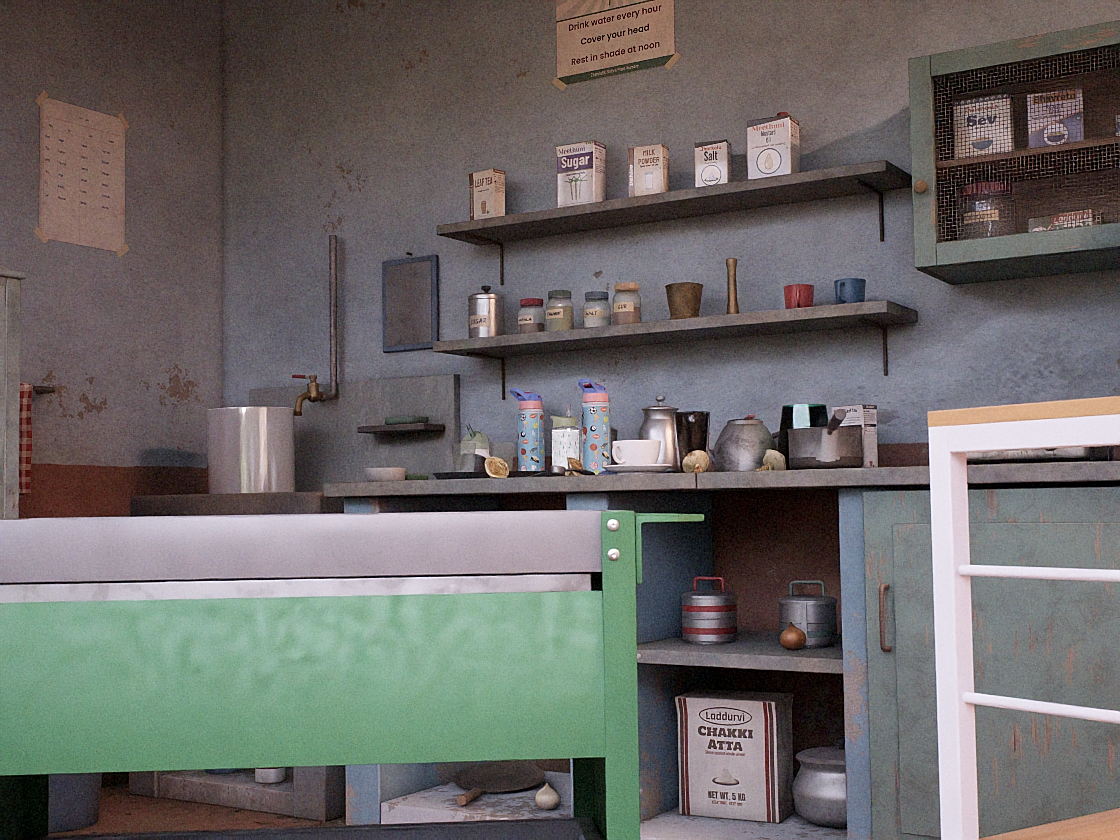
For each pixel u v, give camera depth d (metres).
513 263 3.878
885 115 3.329
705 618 3.125
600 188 3.618
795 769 3.377
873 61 3.350
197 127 4.406
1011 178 3.121
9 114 3.816
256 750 1.365
